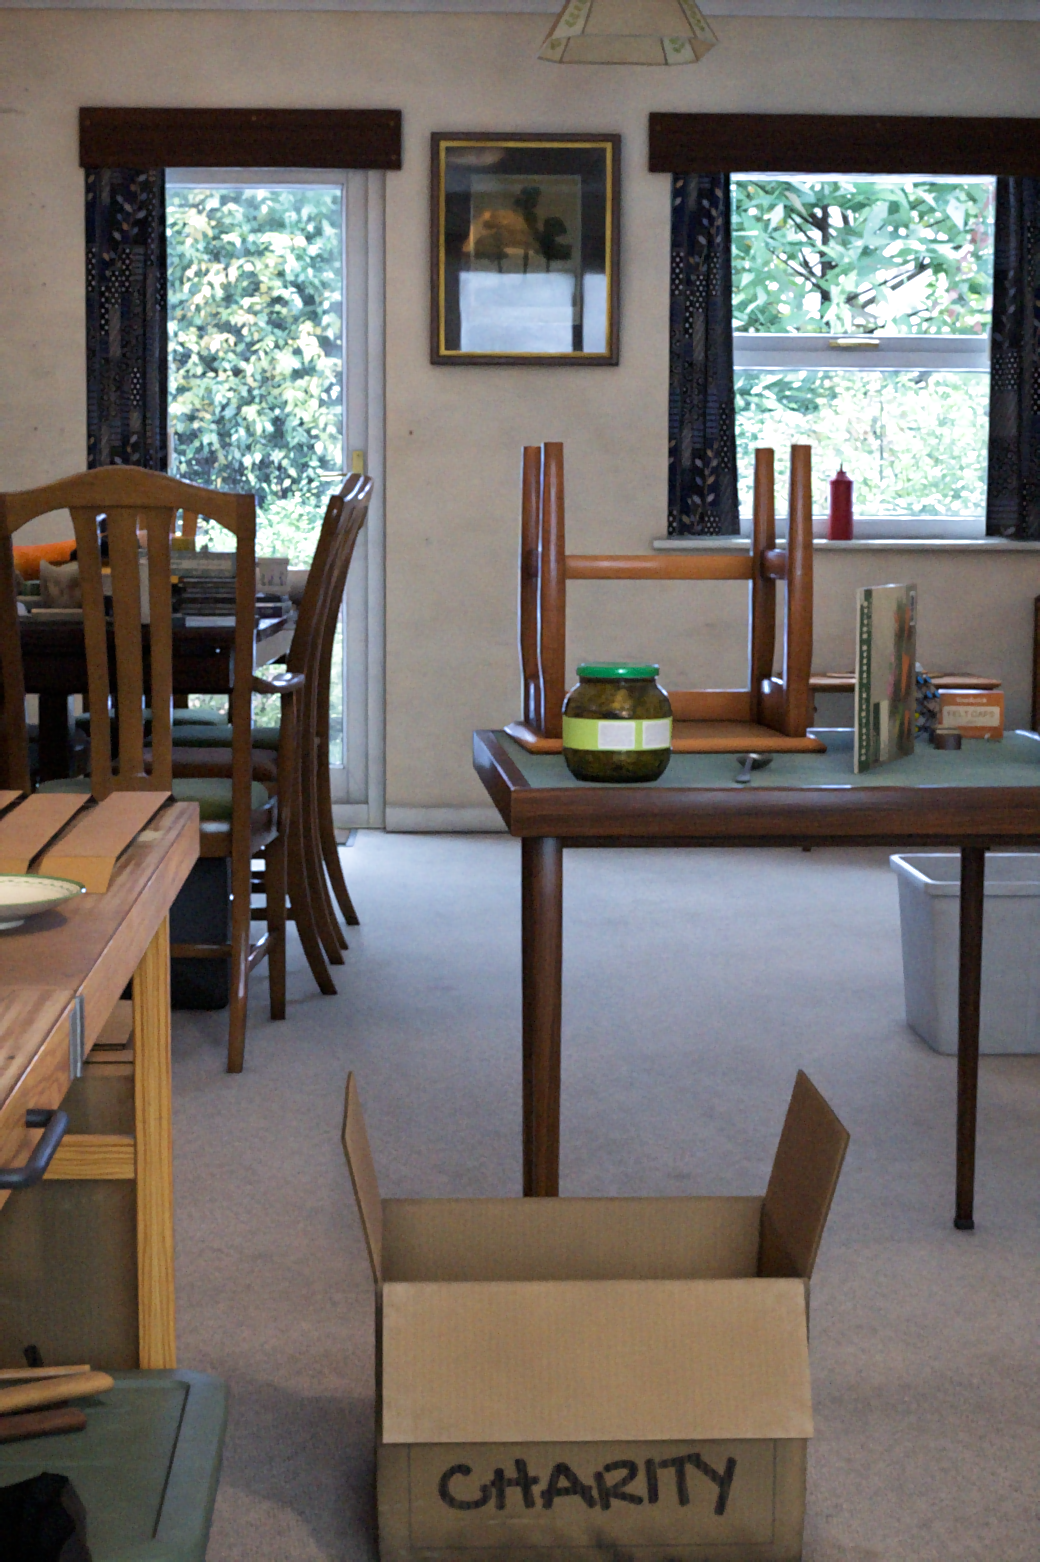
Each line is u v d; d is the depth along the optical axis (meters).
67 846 1.864
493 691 8.119
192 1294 3.388
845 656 8.156
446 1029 5.107
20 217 7.915
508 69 7.935
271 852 5.148
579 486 8.068
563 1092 4.565
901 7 7.948
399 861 7.495
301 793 5.780
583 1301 2.478
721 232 8.091
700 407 8.078
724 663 8.141
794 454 3.305
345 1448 2.837
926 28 7.976
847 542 8.091
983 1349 3.177
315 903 5.802
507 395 8.031
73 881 1.664
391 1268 2.782
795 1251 2.575
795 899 6.805
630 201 7.990
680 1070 4.746
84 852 1.831
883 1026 5.152
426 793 8.141
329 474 8.121
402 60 7.918
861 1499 2.695
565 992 5.499
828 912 6.590
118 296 7.962
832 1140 2.538
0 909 1.568
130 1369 2.193
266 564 5.923
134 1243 2.354
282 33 7.895
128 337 7.998
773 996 5.463
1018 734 3.607
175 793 4.837
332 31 7.901
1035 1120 4.366
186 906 5.255
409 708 8.113
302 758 5.773
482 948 6.038
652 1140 4.223
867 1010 5.315
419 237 7.973
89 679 4.716
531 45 7.931
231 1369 3.094
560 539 3.279
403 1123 4.332
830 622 8.143
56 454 7.990
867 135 7.984
